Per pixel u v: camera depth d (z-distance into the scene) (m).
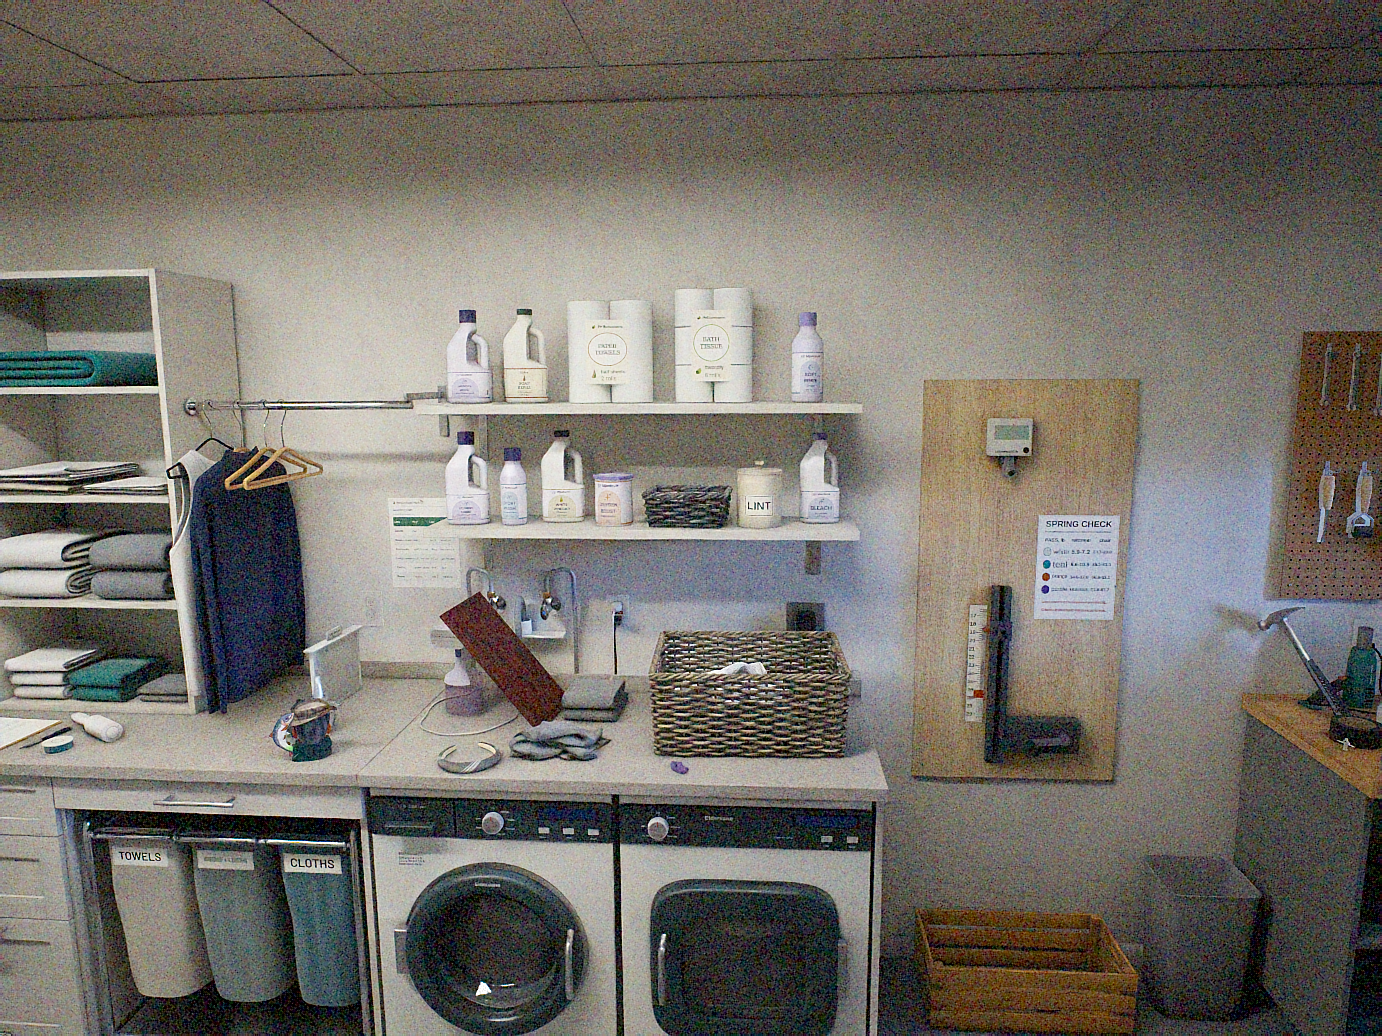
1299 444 2.589
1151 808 2.804
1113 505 2.654
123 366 2.536
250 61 2.247
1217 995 2.601
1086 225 2.561
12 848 2.311
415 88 2.473
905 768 2.840
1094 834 2.830
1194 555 2.678
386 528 2.841
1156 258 2.561
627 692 2.673
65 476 2.540
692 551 2.783
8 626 2.662
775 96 2.548
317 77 2.359
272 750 2.332
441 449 2.790
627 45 2.163
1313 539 2.626
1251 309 2.563
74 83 2.389
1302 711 2.560
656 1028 2.282
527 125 2.627
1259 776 2.650
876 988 2.221
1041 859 2.854
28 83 2.383
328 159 2.682
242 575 2.515
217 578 2.405
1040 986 2.545
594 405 2.464
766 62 2.274
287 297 2.753
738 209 2.621
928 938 2.858
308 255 2.729
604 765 2.236
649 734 2.430
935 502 2.689
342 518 2.846
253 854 2.335
